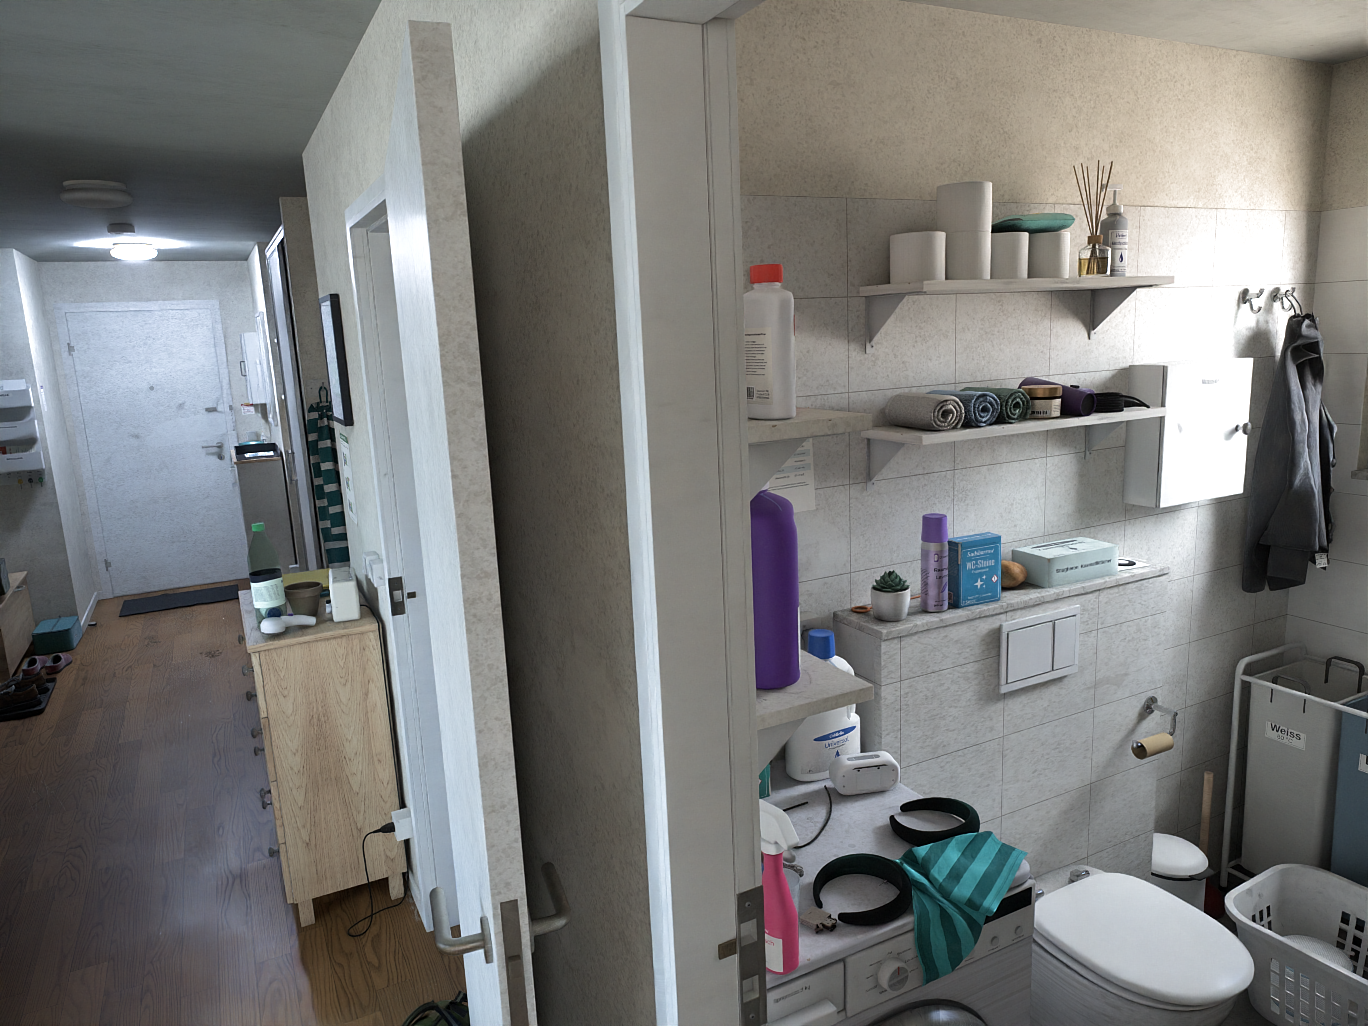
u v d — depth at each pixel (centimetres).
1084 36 216.0
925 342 208.0
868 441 204.5
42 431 572.5
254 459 599.9
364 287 245.5
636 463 95.8
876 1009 143.0
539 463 128.3
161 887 311.5
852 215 194.0
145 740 430.4
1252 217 253.1
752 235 184.0
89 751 421.1
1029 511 231.2
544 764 145.6
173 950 278.4
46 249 564.8
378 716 286.6
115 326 660.3
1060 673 218.2
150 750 419.3
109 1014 252.6
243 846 334.9
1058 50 213.1
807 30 183.0
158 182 359.2
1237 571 274.7
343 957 271.8
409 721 269.0
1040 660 214.1
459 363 92.8
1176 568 261.3
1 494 567.9
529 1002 107.5
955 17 198.6
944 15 197.2
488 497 96.1
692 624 98.3
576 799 133.0
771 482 194.8
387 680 296.4
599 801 123.9
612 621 111.0
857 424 109.8
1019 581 215.8
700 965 105.8
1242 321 257.9
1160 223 236.9
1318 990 227.4
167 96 239.1
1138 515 250.4
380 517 257.1
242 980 263.8
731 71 92.0
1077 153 220.6
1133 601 228.5
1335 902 243.9
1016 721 215.8
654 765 101.8
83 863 328.3
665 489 94.4
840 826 169.6
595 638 117.1
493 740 100.7
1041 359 225.1
